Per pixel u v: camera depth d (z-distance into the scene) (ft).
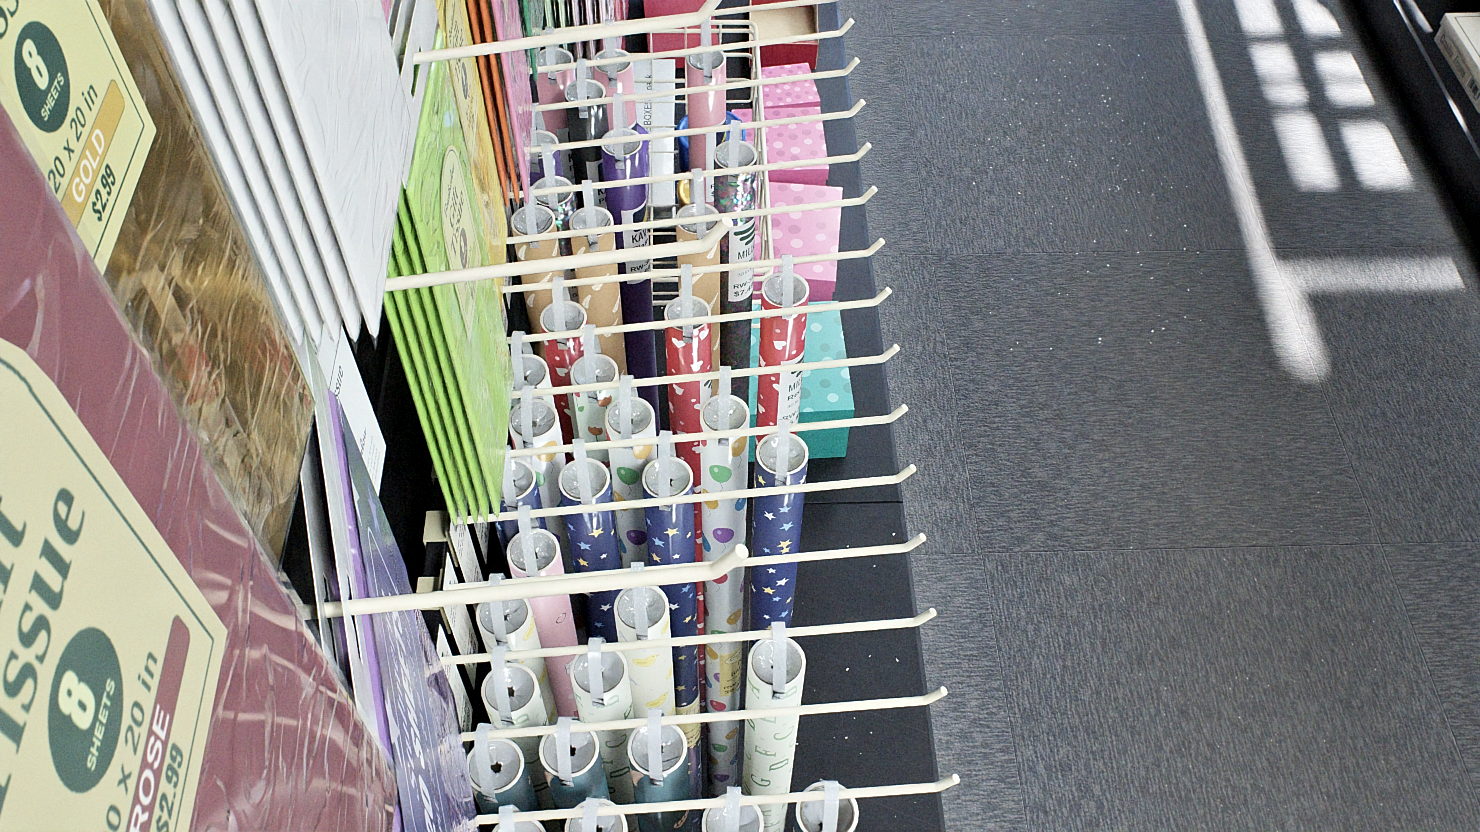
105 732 0.549
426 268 1.944
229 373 1.111
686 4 7.955
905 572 5.723
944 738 5.786
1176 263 7.513
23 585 0.486
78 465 0.533
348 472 1.490
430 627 2.496
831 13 8.057
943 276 7.429
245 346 1.149
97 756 0.541
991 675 5.969
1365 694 5.937
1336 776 5.706
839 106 7.545
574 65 3.408
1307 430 6.817
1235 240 7.628
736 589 3.443
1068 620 6.141
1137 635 6.099
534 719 2.582
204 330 1.056
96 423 0.557
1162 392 6.954
